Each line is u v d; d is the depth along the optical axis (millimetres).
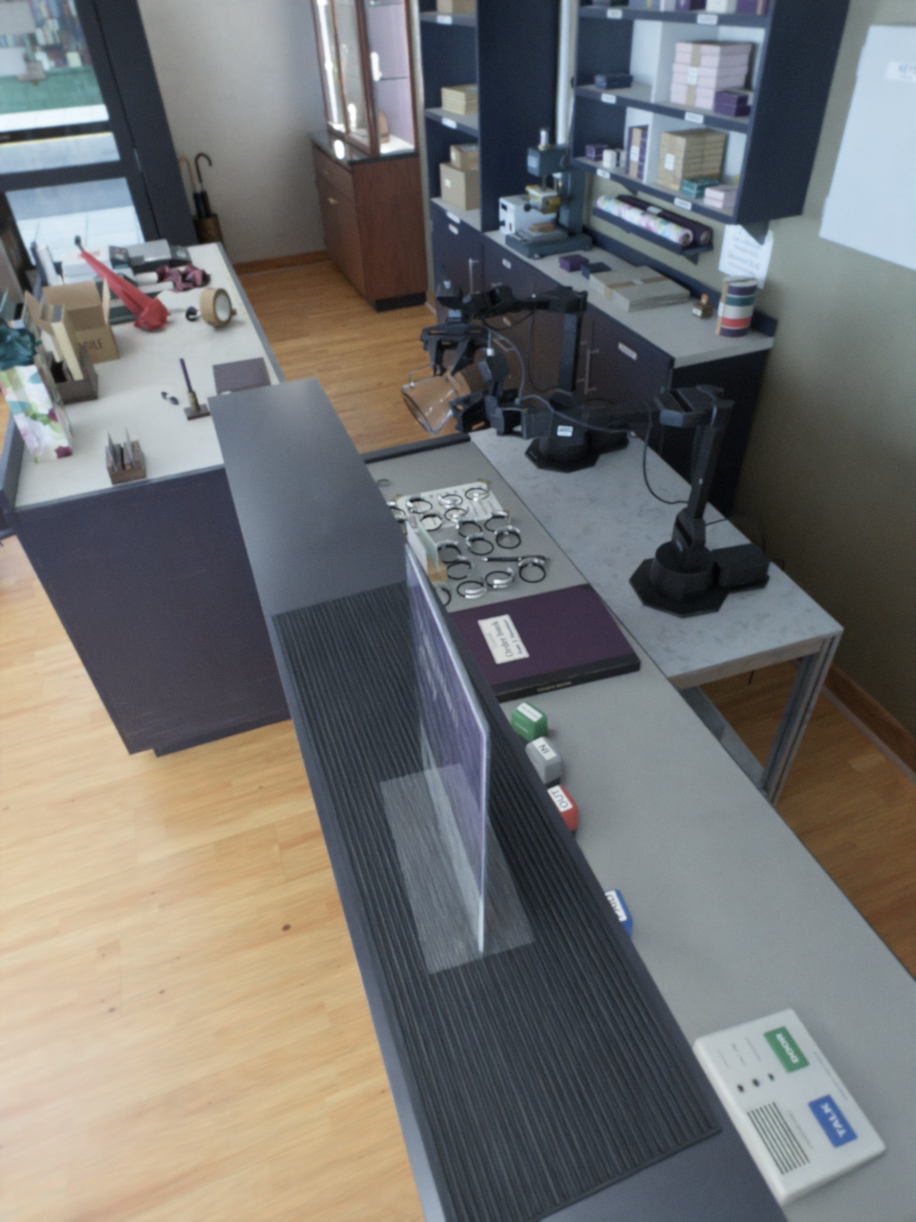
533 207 2839
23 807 2157
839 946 896
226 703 2197
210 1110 1559
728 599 1642
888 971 872
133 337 2424
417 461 1814
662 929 922
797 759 2153
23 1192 1468
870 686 2176
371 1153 1489
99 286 2453
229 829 2069
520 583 1443
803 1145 710
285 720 2359
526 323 2963
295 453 1417
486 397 1421
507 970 672
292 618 1050
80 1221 1430
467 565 1492
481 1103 593
